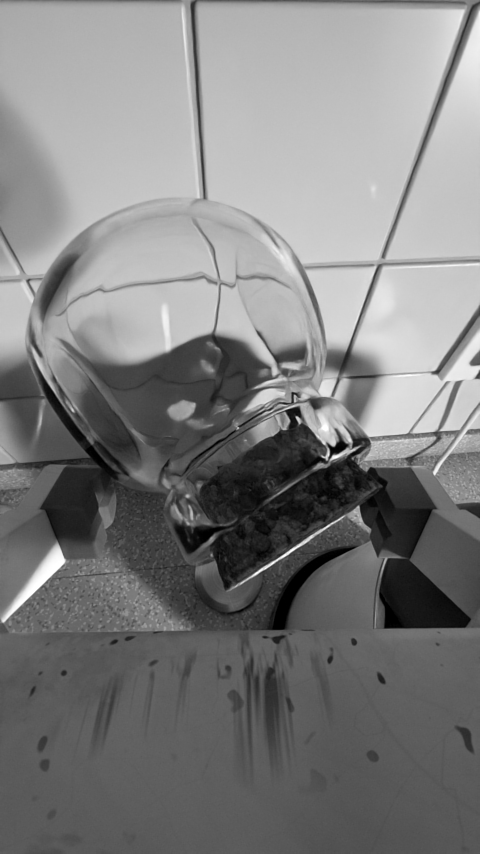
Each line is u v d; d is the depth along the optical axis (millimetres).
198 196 179
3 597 74
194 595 350
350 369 299
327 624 208
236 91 148
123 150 160
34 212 178
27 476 386
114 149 160
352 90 151
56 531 82
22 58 134
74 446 357
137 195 176
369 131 163
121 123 153
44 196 173
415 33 138
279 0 130
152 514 394
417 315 256
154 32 132
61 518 79
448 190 188
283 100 151
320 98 152
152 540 378
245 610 343
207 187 176
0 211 176
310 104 153
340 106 155
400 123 162
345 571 215
